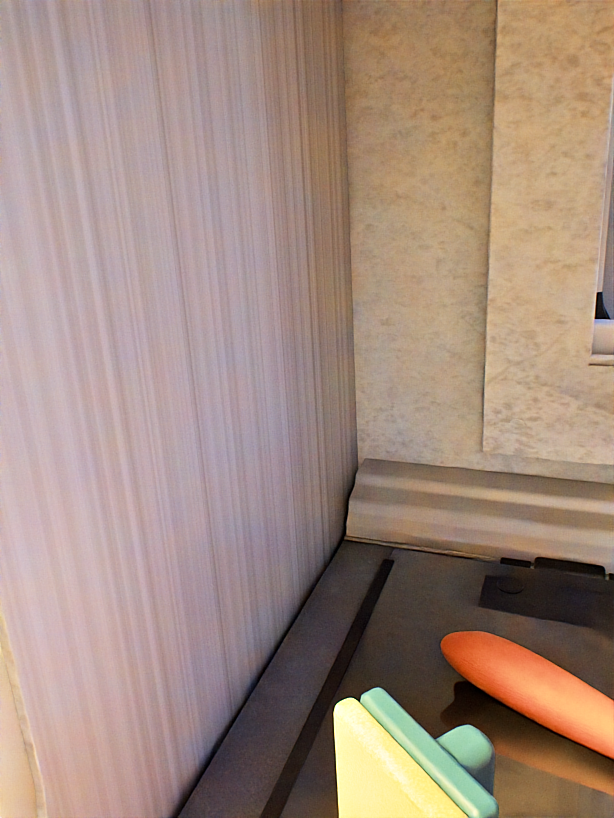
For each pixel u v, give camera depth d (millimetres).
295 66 401
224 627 367
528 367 460
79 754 261
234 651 381
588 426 458
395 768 215
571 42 391
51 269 229
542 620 419
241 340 362
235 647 382
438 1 448
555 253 430
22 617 228
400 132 483
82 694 260
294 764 333
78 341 244
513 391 469
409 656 398
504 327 457
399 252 512
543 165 416
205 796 333
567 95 400
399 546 522
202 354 325
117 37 252
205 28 307
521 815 302
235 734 367
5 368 213
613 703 327
